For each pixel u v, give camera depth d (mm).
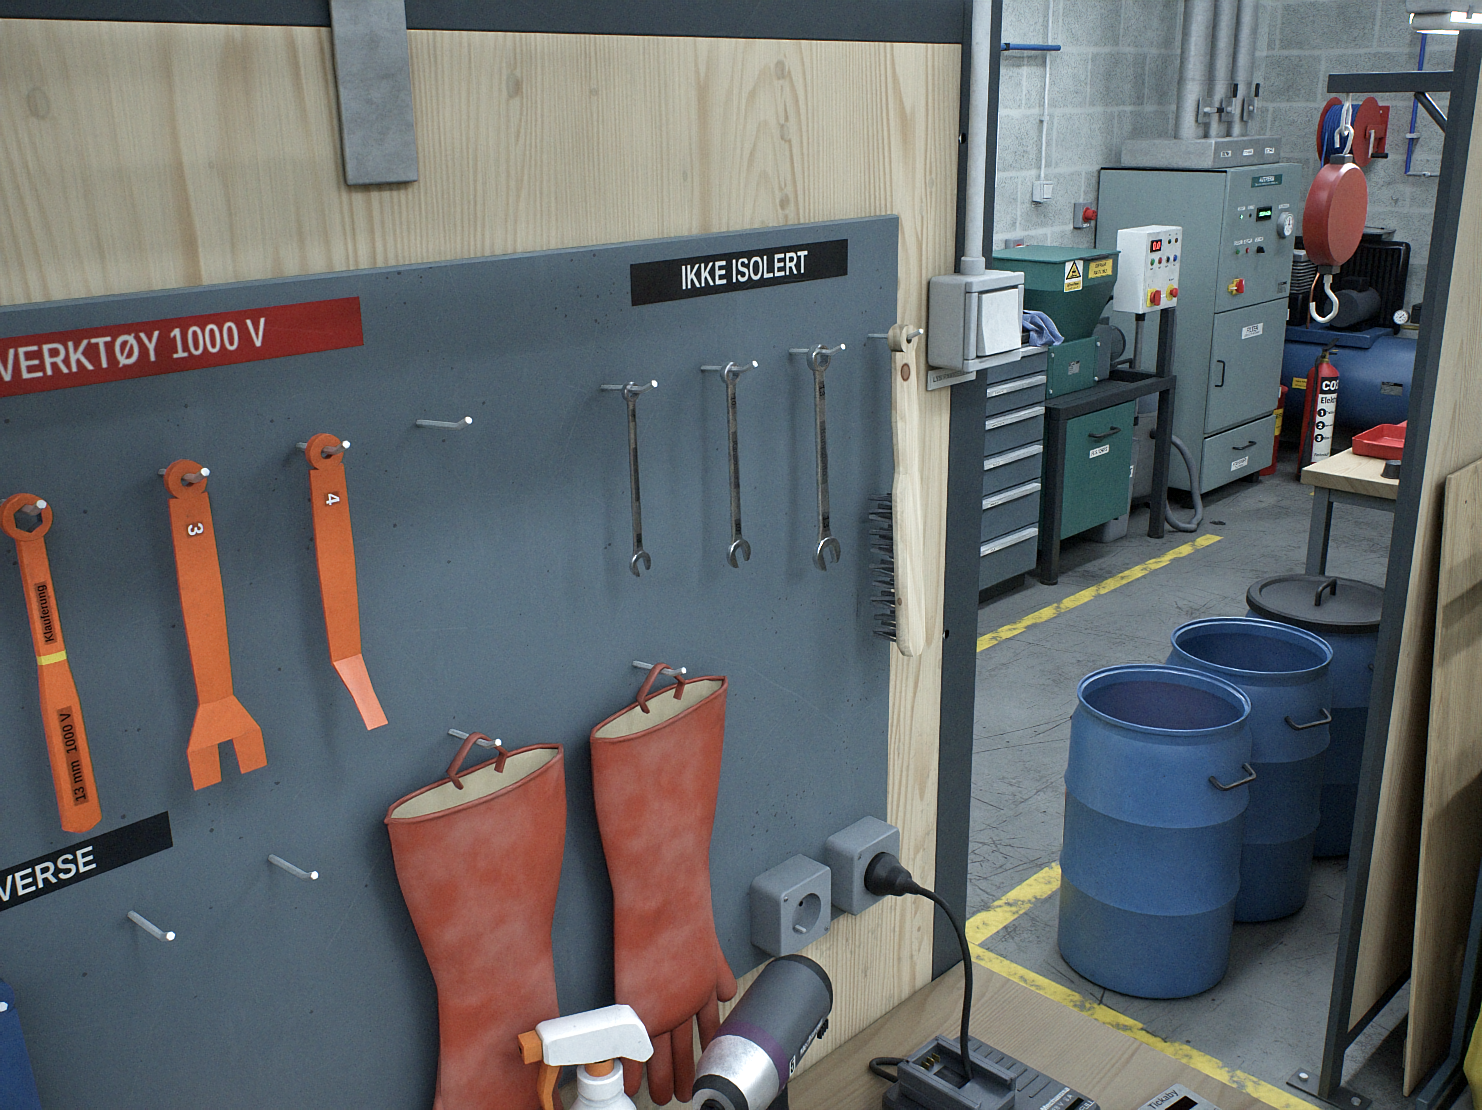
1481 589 2570
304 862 922
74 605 781
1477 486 2474
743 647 1189
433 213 909
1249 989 3011
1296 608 3438
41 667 740
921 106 1234
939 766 1469
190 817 858
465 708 991
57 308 743
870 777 1361
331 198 856
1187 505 6492
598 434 1027
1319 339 7010
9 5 711
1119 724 2837
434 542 944
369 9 842
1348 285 6950
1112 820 2887
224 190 809
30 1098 783
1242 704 2941
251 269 830
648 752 1057
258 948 911
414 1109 1033
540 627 1025
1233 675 3091
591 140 987
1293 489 6780
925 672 1417
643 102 1013
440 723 978
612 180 1007
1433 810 2553
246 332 820
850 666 1302
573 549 1032
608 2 972
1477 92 2167
